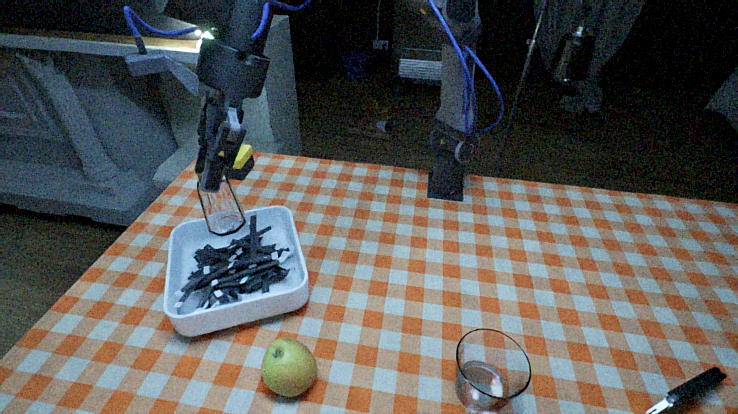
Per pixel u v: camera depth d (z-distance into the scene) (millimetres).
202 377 505
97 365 516
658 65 3683
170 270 566
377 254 684
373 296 612
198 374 508
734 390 502
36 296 1568
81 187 1772
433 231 733
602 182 2262
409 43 2907
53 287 1604
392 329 566
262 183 846
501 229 740
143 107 1734
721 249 706
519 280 642
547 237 725
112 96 1587
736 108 2430
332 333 559
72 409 472
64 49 1301
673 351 544
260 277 626
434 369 519
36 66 1416
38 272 1666
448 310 593
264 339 550
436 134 759
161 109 1851
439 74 3005
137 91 1686
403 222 752
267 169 890
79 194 1779
